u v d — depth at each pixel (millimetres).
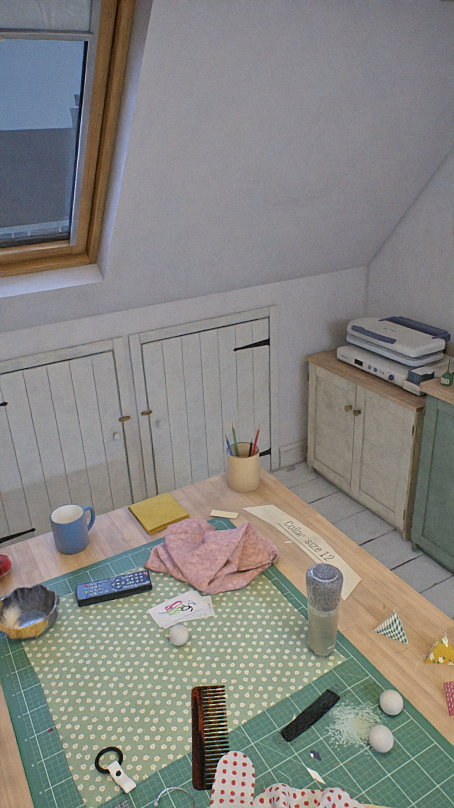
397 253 3063
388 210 2853
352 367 2935
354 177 2502
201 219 2323
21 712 1021
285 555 1369
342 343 3390
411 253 2981
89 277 2395
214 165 2090
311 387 3150
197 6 1549
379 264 3196
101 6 1567
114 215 2112
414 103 2247
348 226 2829
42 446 2679
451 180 2671
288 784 889
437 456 2451
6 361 2462
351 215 2754
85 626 1193
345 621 1180
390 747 914
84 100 1787
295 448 3481
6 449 2599
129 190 2025
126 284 2492
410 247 2977
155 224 2235
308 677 1060
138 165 1943
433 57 2074
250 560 1302
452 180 2666
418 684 1041
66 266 2372
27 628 1127
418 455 2635
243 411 3186
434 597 2484
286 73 1865
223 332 2943
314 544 1397
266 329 3068
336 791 863
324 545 1393
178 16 1551
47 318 2470
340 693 1028
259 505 1554
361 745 940
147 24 1543
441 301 2890
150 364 2803
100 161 1998
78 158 1966
